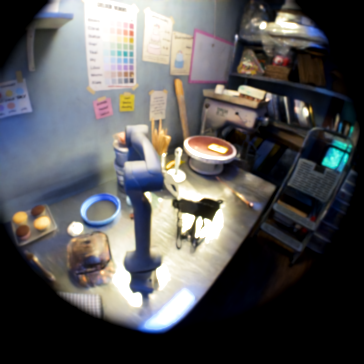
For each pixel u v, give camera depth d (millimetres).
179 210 785
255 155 1487
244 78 2038
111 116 946
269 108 1535
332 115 1481
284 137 1485
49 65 636
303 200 1563
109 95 890
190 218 792
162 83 1126
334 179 1140
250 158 1568
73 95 757
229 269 1384
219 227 756
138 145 358
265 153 1622
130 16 793
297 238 1532
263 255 1511
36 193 781
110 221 725
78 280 489
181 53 1141
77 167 907
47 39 589
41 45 582
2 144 601
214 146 1127
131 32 833
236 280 1293
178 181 1015
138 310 435
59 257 548
